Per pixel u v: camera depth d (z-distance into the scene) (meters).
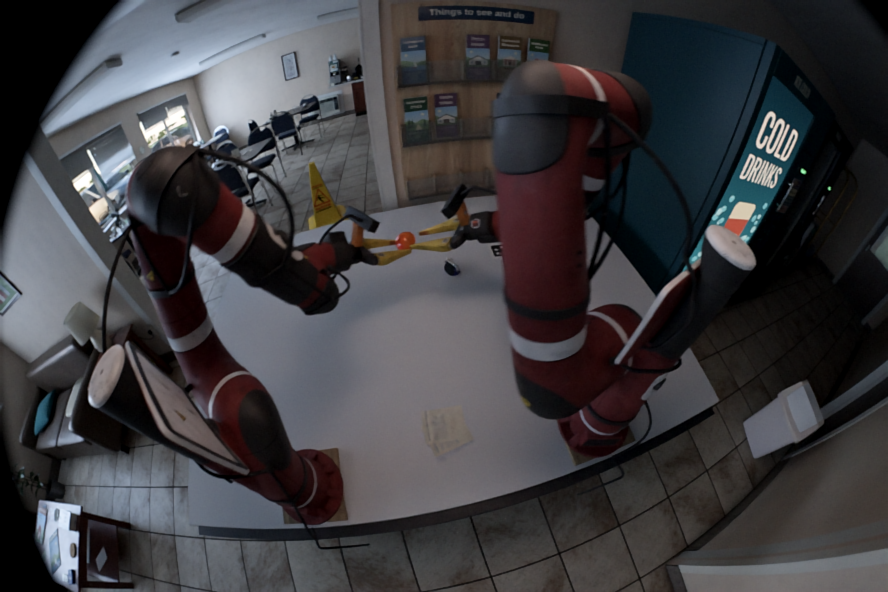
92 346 0.848
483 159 1.377
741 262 0.270
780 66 0.376
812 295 2.514
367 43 0.731
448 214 0.677
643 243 1.379
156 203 0.155
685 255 0.312
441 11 0.696
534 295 0.327
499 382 0.856
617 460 0.734
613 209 1.527
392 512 0.631
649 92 0.937
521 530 1.217
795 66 0.358
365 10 0.602
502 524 1.233
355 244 0.698
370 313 0.975
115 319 0.975
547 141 0.224
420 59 0.840
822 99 0.443
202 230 0.230
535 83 0.201
